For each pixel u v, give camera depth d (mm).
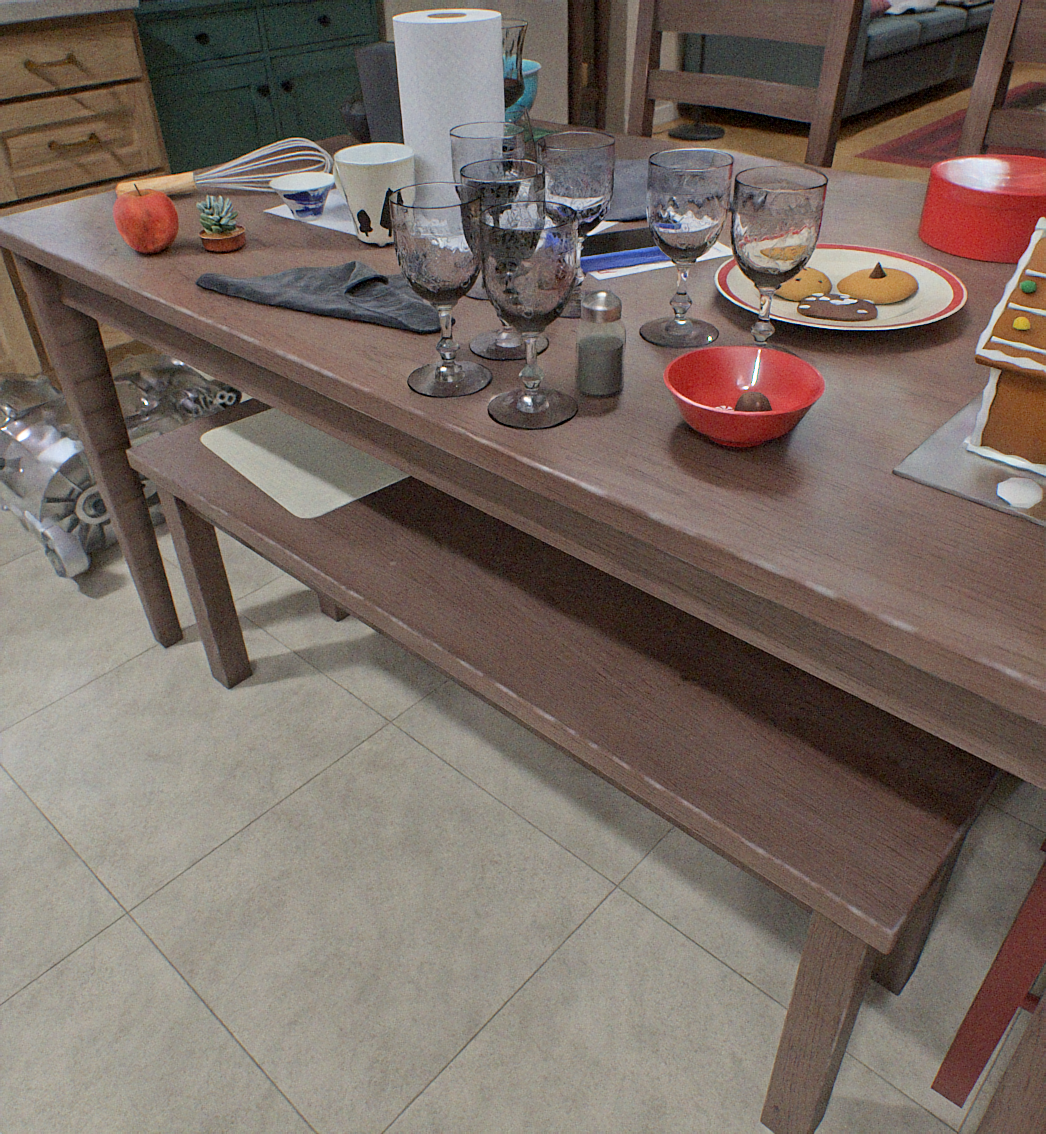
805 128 4810
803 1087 940
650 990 1155
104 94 2234
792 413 685
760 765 859
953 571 598
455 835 1348
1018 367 650
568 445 740
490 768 1447
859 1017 1122
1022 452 688
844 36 1499
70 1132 1042
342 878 1296
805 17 1544
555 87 3137
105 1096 1072
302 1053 1105
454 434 771
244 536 1214
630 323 933
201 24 2548
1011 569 598
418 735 1506
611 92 4746
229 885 1291
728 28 1653
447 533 1173
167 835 1361
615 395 808
